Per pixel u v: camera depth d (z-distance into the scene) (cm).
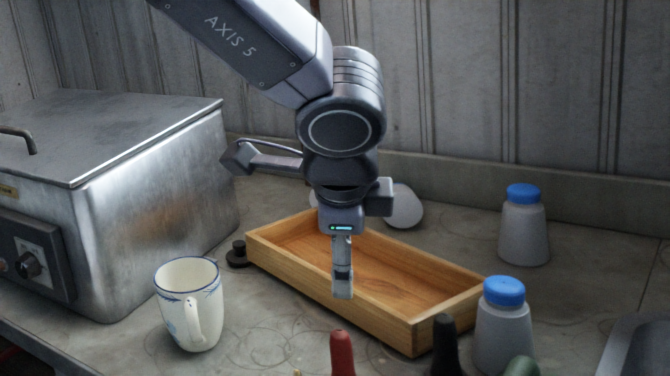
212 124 102.9
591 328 72.1
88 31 159.3
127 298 92.7
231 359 79.7
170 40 139.8
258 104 128.5
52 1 165.6
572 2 84.0
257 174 131.5
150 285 96.0
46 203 90.9
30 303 102.2
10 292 106.8
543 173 92.2
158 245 96.4
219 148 104.9
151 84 149.5
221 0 36.3
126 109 110.9
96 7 153.8
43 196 90.8
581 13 83.7
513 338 65.9
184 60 139.0
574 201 90.6
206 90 137.5
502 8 89.9
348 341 67.2
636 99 82.8
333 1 108.6
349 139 40.4
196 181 101.4
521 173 94.4
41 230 90.6
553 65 88.2
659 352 71.7
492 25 92.0
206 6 36.8
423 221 101.0
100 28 155.6
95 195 86.2
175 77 142.9
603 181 87.0
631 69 82.0
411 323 70.6
